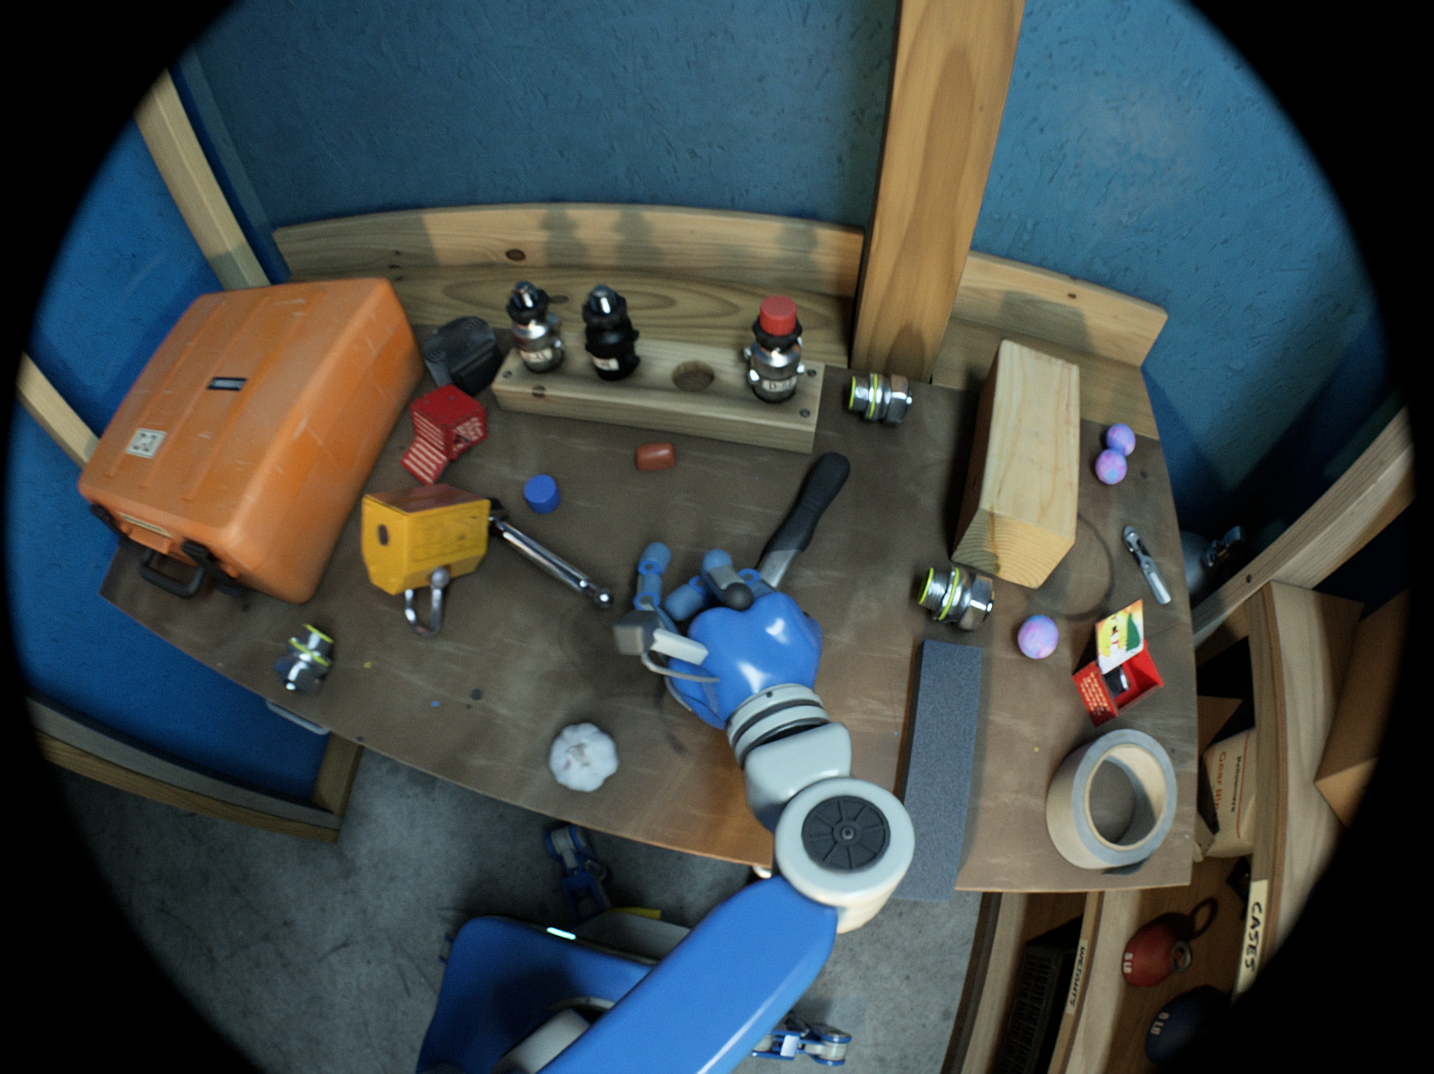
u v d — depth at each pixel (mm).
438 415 571
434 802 1237
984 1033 824
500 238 730
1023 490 460
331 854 1155
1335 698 397
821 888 251
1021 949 909
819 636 392
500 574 540
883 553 538
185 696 811
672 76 525
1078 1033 533
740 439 594
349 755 1249
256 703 1014
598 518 565
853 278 684
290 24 450
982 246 617
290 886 1099
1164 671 462
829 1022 976
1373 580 608
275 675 490
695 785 446
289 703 476
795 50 475
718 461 592
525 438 615
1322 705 397
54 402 439
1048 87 428
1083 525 543
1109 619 428
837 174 591
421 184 686
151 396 507
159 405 500
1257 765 427
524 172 658
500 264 770
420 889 1130
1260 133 347
